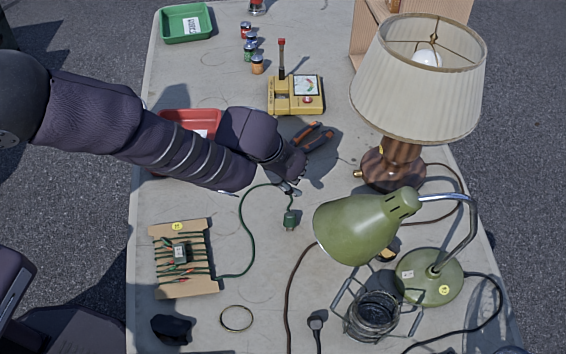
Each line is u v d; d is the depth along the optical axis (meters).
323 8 1.579
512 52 2.643
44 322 1.310
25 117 0.347
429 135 0.801
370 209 0.668
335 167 1.115
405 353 0.817
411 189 0.652
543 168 2.039
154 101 1.264
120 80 2.430
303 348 0.834
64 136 0.389
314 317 0.841
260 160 0.679
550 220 1.849
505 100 2.343
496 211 1.886
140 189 1.072
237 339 0.845
